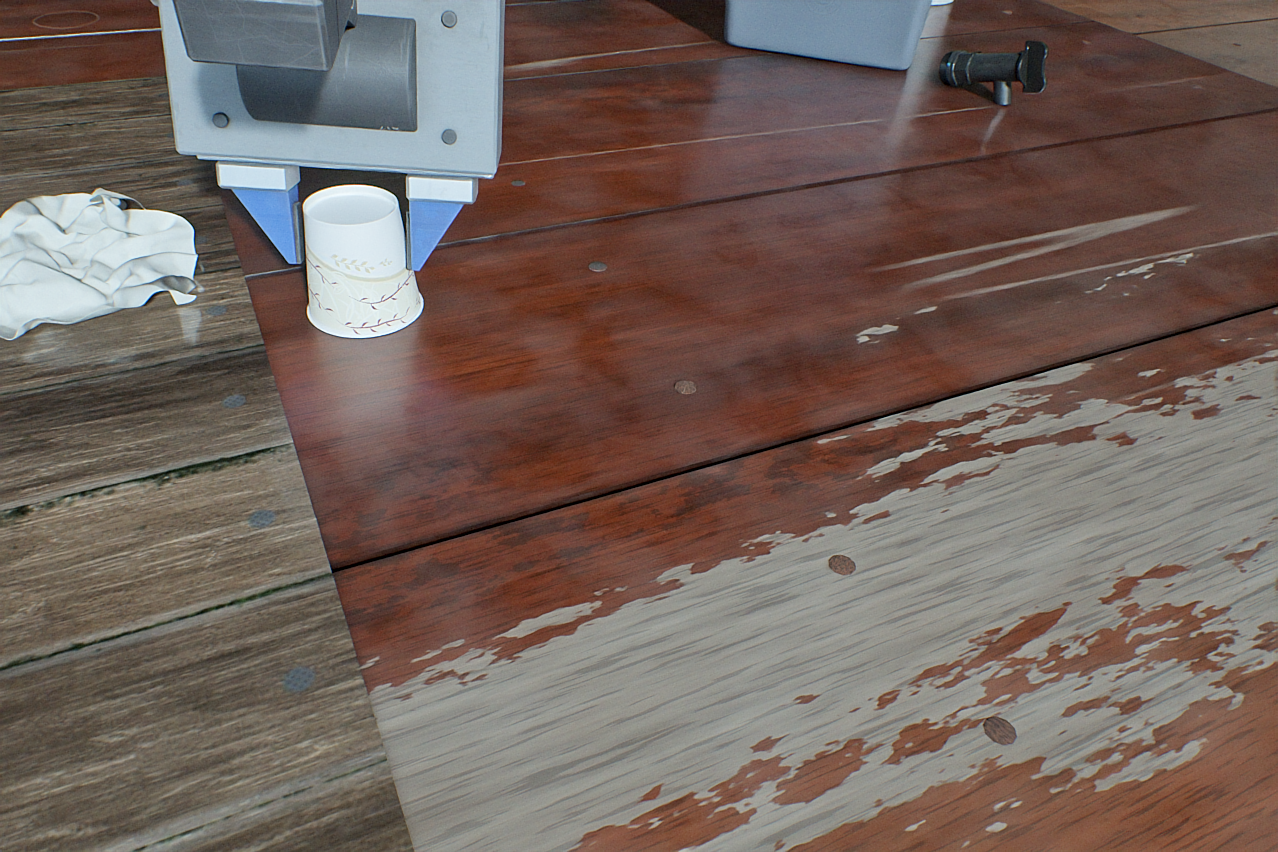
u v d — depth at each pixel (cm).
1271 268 55.1
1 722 27.5
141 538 33.4
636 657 30.7
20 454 36.5
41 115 62.6
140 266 45.3
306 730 27.8
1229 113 76.2
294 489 35.8
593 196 57.7
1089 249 55.8
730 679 30.3
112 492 35.2
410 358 43.4
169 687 28.7
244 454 37.2
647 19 88.5
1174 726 29.8
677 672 30.4
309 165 41.0
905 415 41.9
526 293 48.4
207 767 26.7
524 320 46.4
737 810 26.7
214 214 52.9
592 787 27.1
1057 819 27.1
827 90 75.3
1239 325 49.7
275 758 27.1
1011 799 27.5
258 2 26.2
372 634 30.9
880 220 57.4
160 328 43.8
